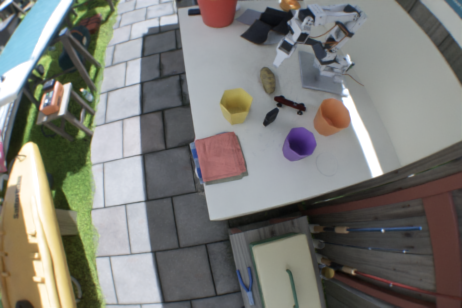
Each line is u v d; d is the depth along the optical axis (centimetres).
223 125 54.0
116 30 215.8
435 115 34.5
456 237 28.2
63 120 149.9
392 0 35.2
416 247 45.8
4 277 73.6
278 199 47.3
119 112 171.3
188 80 59.4
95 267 126.3
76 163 154.8
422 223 44.0
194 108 55.9
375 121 55.0
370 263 70.7
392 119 50.5
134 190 147.4
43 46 104.1
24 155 102.0
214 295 122.7
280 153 51.3
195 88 58.3
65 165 151.6
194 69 60.9
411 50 36.3
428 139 38.2
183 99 174.9
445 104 30.7
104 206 143.2
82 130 150.7
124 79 184.9
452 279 26.6
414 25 32.1
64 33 120.0
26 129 167.0
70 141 160.8
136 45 202.7
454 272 26.6
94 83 185.0
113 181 149.6
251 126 53.9
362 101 57.5
